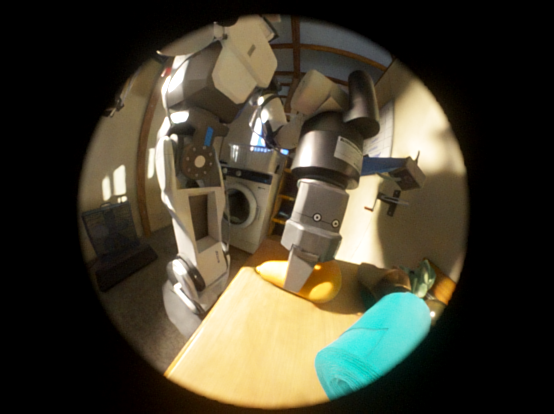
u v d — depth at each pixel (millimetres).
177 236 253
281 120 316
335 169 87
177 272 221
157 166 175
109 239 363
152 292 442
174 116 156
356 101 63
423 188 218
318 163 93
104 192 333
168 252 873
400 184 101
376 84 402
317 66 967
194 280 236
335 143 85
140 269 527
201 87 114
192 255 236
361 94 57
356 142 84
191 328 311
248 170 1053
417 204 249
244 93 188
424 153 192
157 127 676
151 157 770
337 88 77
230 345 58
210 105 167
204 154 228
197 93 122
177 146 173
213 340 57
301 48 652
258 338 72
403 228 312
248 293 125
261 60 135
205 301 296
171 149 163
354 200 880
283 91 1504
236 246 1332
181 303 414
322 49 574
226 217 1223
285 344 69
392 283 107
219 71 105
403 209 331
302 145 108
